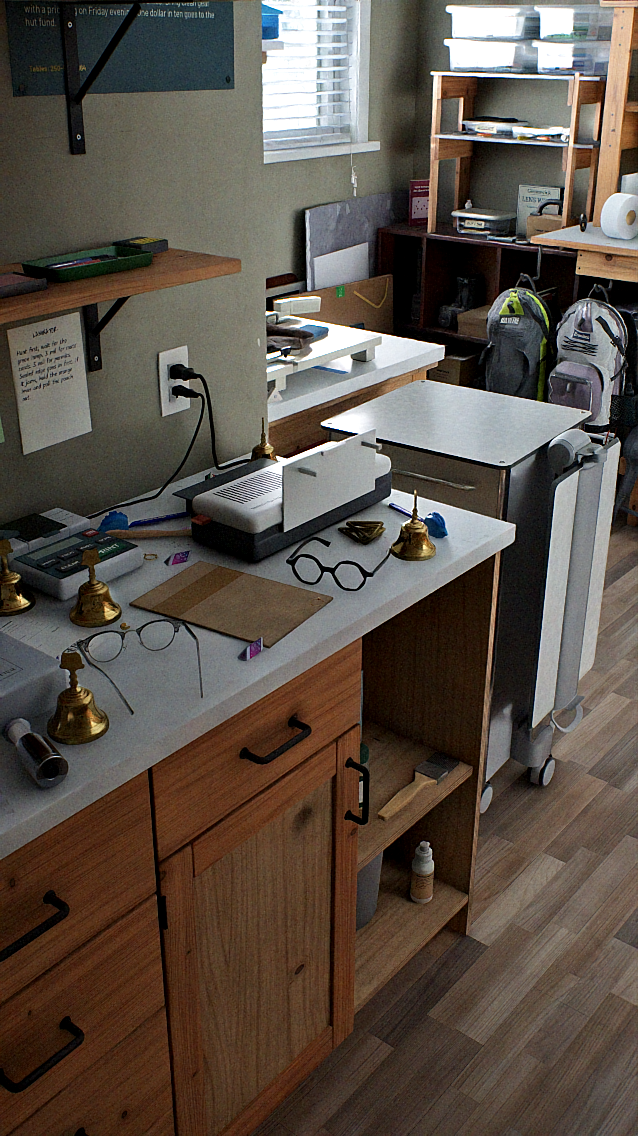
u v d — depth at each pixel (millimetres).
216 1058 1630
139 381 1945
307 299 2992
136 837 1339
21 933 1229
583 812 2637
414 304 4965
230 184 1986
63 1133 1384
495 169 4813
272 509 1737
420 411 2527
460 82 4607
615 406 3902
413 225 4923
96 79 1706
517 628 2512
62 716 1303
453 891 2236
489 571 1934
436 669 2085
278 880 1630
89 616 1555
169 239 1910
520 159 4726
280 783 1549
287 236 4536
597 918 2321
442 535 1830
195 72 1853
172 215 1901
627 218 3947
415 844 2277
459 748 2114
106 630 1549
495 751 2591
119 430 1940
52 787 1228
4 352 1712
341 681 1603
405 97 4886
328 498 1826
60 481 1868
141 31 1746
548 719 2670
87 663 1468
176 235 1920
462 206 4898
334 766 1650
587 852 2508
